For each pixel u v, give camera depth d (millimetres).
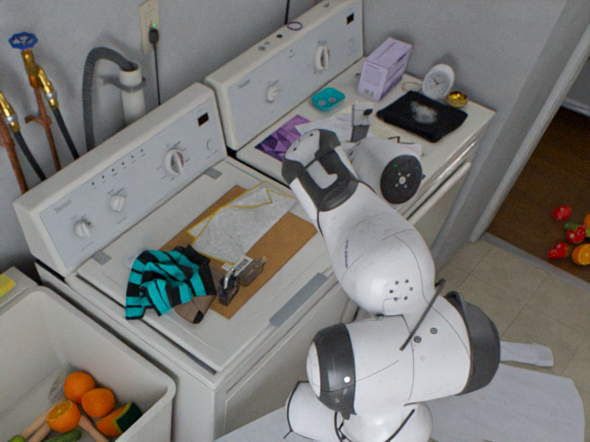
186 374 1284
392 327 584
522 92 1706
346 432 745
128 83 1400
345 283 645
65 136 1308
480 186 2119
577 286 2577
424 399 614
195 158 1529
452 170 1740
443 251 2367
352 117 952
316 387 622
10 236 1489
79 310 1468
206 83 1521
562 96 2112
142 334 1298
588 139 3123
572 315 2497
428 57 1784
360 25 1803
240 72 1521
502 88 1704
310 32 1646
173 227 1451
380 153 804
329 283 1443
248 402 1517
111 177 1359
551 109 2131
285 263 1384
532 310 2511
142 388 1417
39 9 1180
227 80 1501
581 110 2930
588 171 2987
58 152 1444
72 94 1371
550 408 2254
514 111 1782
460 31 1674
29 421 1611
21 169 1331
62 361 1684
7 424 1606
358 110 942
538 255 2680
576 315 2497
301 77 1698
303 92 1732
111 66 1411
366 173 823
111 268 1380
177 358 1262
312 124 1687
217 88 1507
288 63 1632
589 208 2844
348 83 1797
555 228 2772
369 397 603
